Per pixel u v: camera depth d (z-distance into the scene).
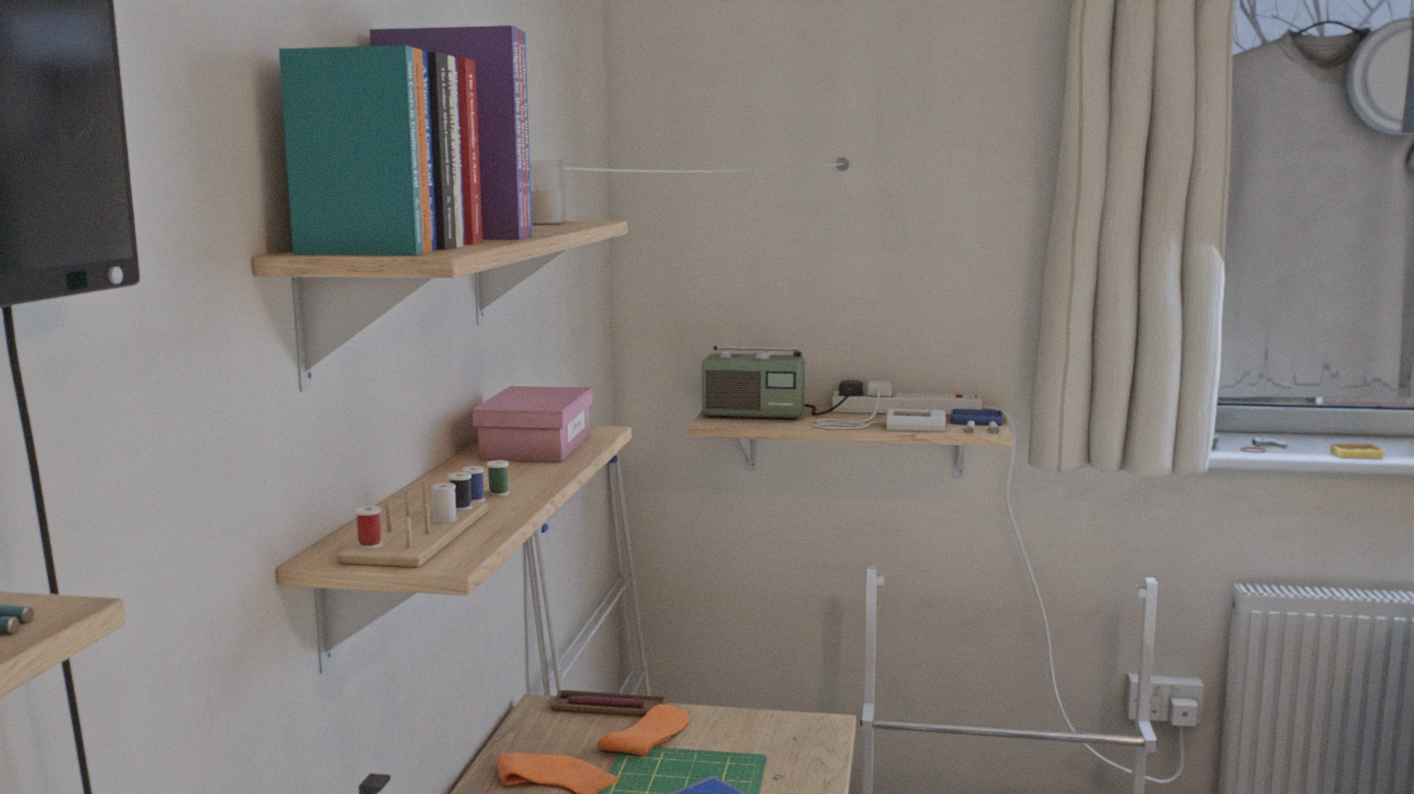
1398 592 2.454
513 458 1.708
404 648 1.598
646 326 2.635
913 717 2.702
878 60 2.451
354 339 1.433
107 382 0.997
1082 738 2.384
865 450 2.606
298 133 1.194
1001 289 2.496
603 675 2.647
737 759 1.809
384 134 1.179
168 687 1.090
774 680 2.740
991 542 2.599
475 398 1.833
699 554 2.713
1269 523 2.495
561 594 2.312
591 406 2.493
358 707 1.468
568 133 2.281
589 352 2.467
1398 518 2.451
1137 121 2.244
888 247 2.518
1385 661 2.439
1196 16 2.209
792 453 2.634
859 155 2.492
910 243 2.509
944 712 2.688
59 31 0.823
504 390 1.833
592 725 1.927
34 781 0.925
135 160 1.025
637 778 1.755
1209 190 2.250
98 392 0.986
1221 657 2.563
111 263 0.883
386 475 1.530
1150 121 2.278
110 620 0.822
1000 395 2.537
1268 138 2.377
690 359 2.632
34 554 0.919
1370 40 2.273
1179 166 2.241
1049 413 2.395
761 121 2.512
